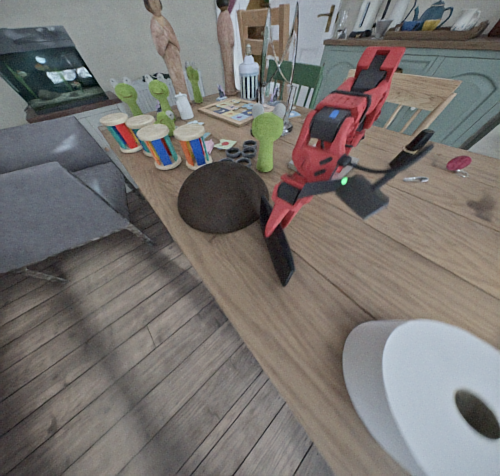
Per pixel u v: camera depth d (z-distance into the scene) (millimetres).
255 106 334
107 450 632
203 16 1355
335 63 1347
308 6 1464
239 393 710
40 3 904
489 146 1069
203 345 821
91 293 1012
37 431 671
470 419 134
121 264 1125
